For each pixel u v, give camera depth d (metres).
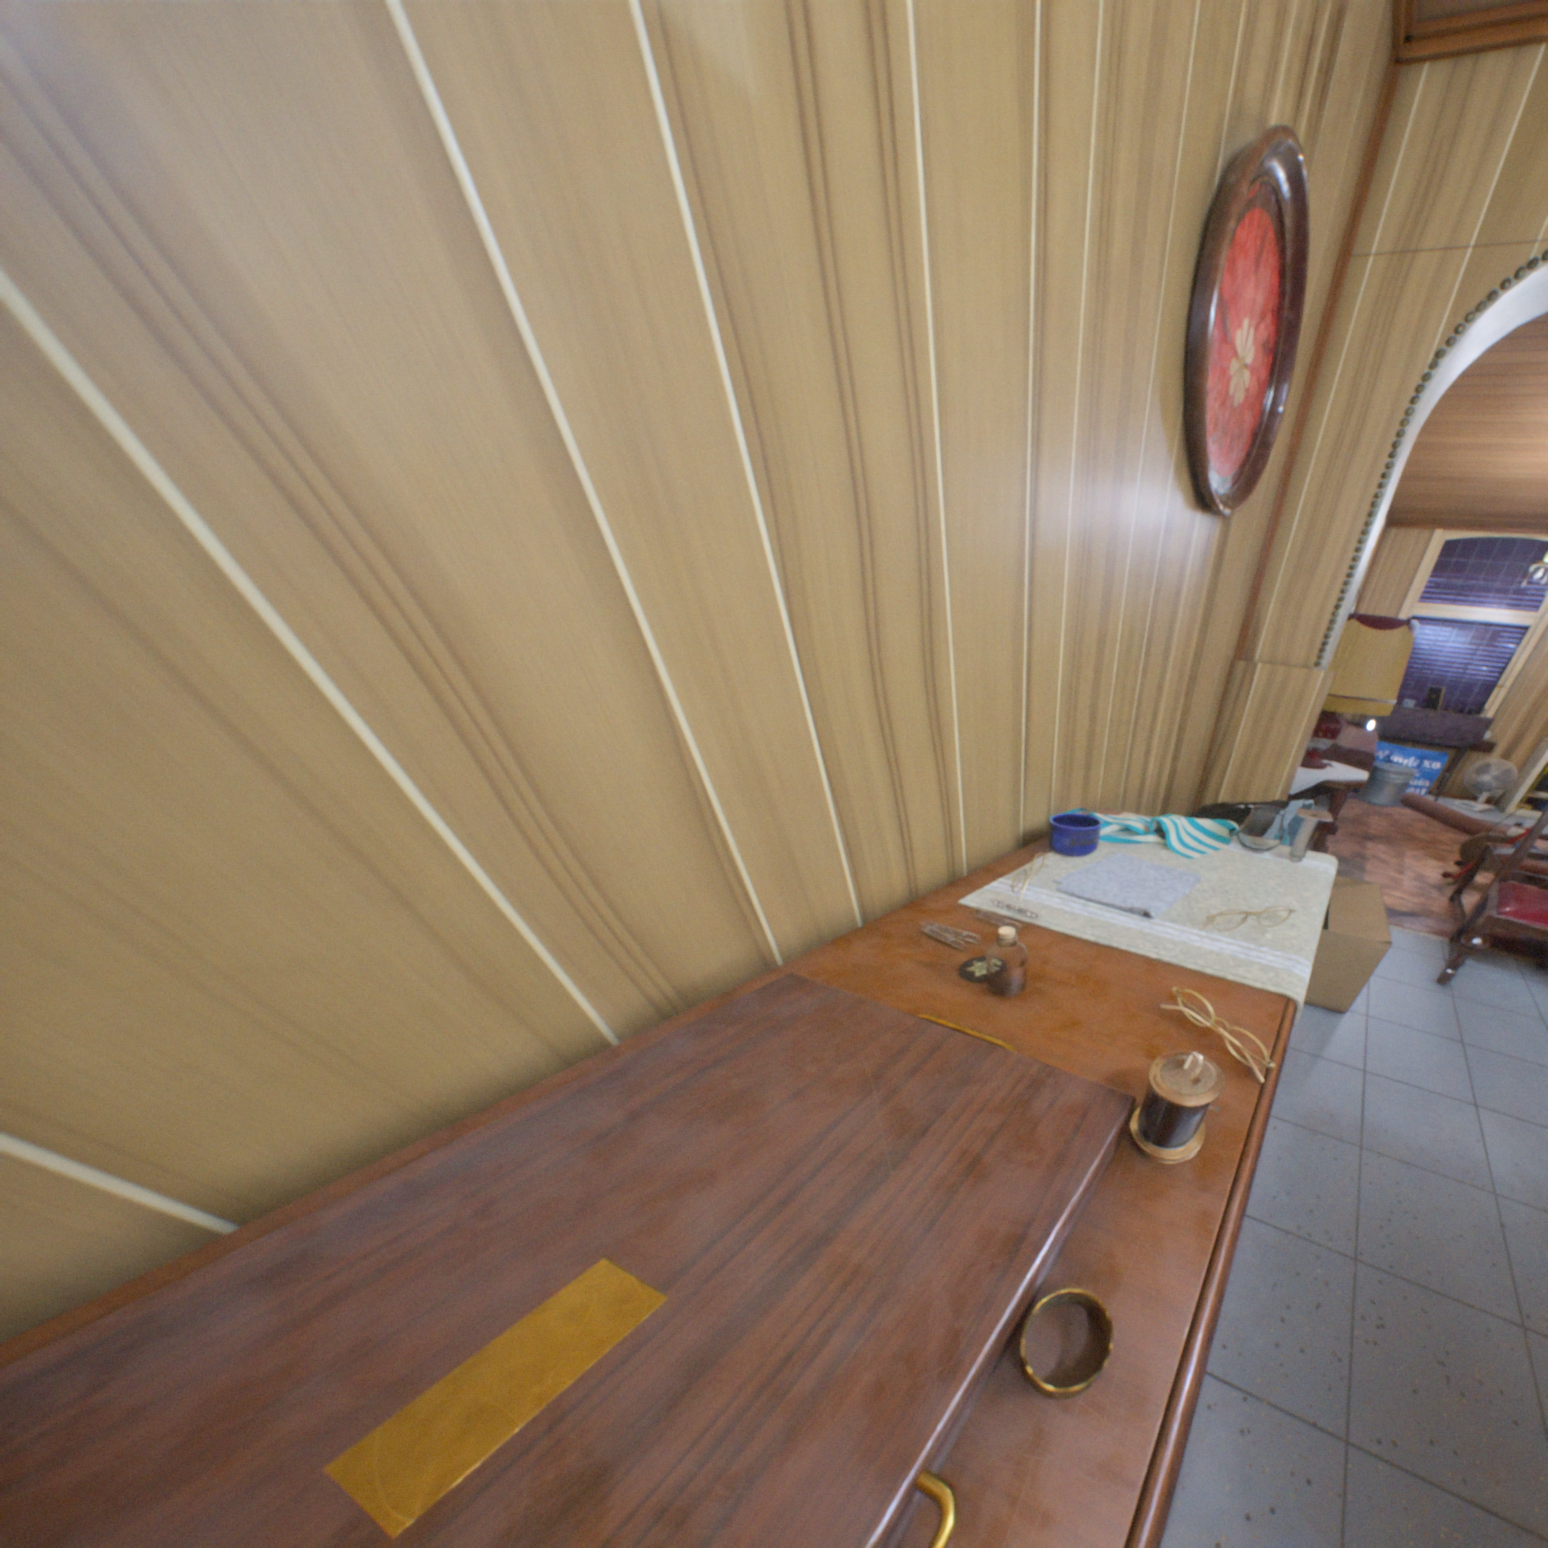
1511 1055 1.675
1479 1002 1.934
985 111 0.414
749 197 0.317
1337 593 1.540
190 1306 0.215
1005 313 0.498
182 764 0.230
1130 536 0.853
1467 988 2.014
